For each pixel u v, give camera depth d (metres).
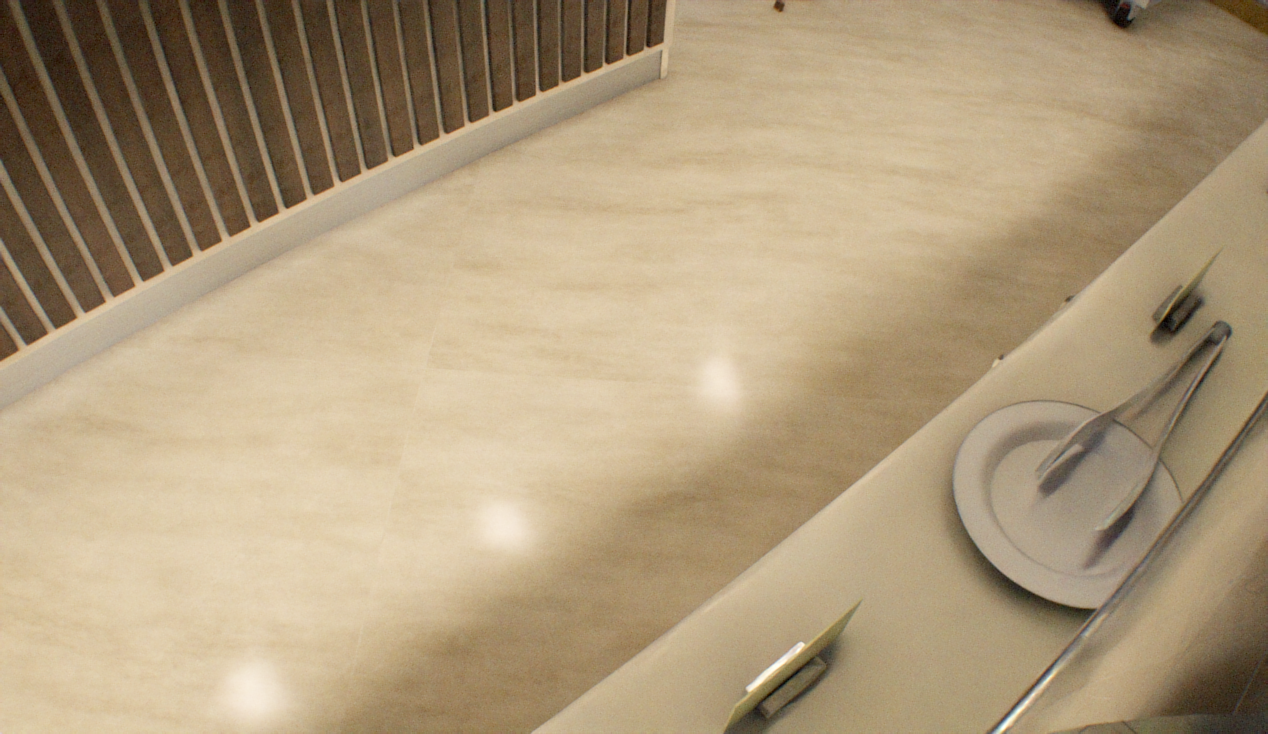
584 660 1.351
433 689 1.312
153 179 1.482
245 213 1.671
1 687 1.254
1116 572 0.530
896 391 1.682
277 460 1.541
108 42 1.258
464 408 1.623
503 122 2.012
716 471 1.563
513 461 1.560
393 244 1.866
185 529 1.450
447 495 1.515
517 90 1.940
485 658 1.346
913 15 2.536
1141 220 2.025
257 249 1.785
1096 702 0.184
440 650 1.350
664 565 1.453
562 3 1.850
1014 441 0.588
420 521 1.483
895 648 0.511
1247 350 0.664
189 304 1.750
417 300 1.774
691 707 0.487
